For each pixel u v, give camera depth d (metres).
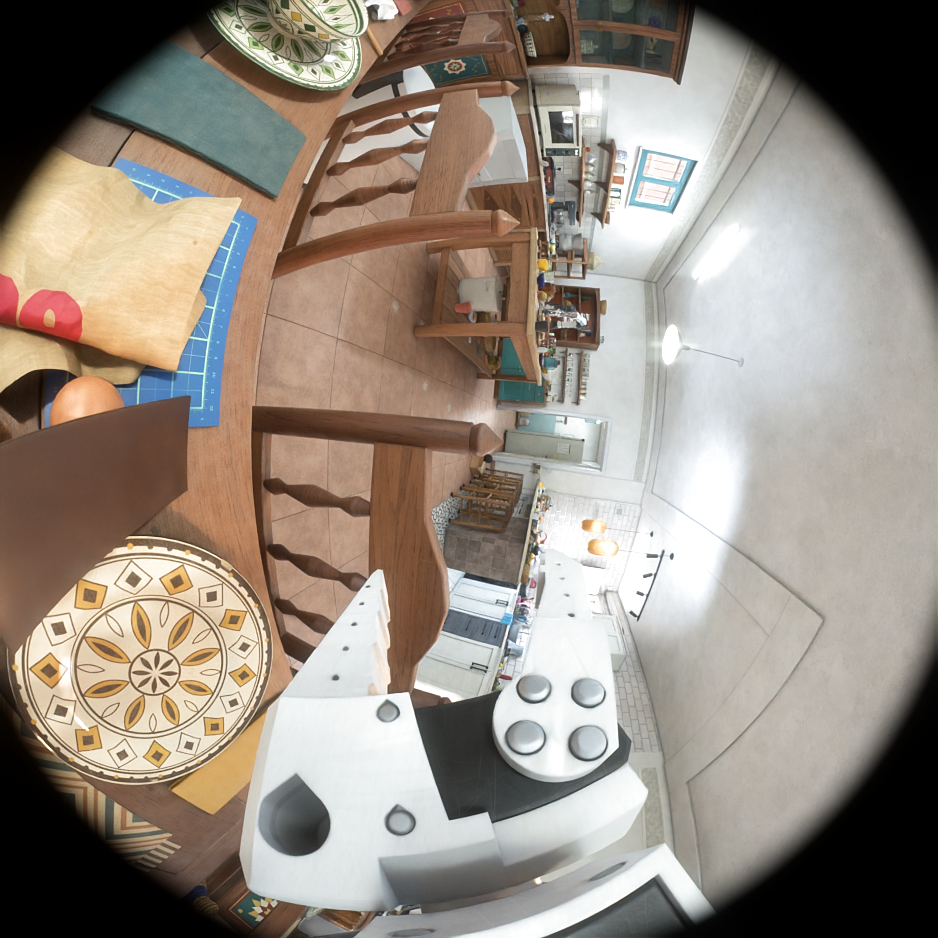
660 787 0.929
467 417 3.300
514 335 1.609
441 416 2.518
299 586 1.096
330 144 0.246
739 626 1.239
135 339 0.071
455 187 0.222
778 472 1.193
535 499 3.413
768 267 0.976
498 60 0.525
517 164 1.190
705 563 2.002
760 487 1.398
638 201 1.991
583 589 0.077
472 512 3.492
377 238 0.250
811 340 0.748
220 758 0.108
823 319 0.589
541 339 1.690
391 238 0.250
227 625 0.157
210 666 0.137
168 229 0.059
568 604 0.070
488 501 2.962
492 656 2.501
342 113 0.359
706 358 2.330
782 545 1.037
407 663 0.291
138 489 0.086
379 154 0.235
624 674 2.522
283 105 0.080
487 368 3.116
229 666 0.153
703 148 0.801
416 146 0.224
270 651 0.192
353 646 0.058
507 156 1.104
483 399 3.936
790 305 0.870
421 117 0.212
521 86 0.817
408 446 0.266
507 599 3.618
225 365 0.158
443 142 0.212
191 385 0.132
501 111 0.748
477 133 0.200
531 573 2.924
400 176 1.157
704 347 2.350
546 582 0.083
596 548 3.231
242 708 0.148
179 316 0.093
